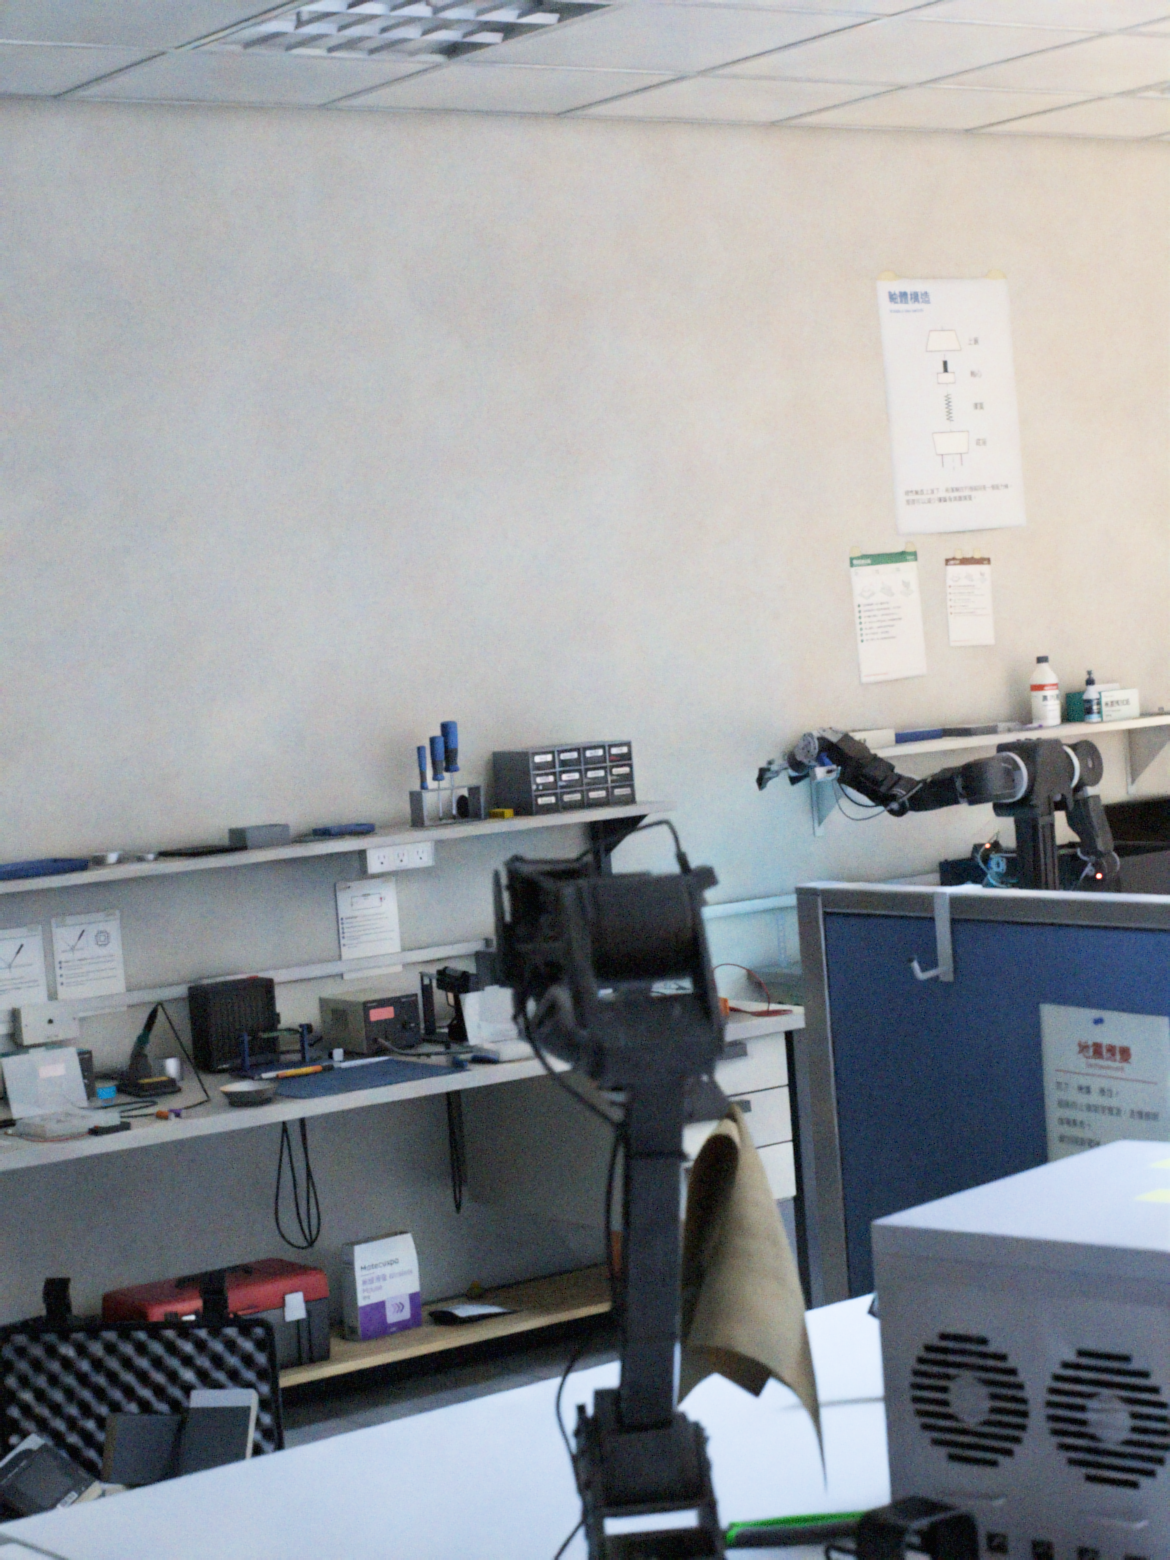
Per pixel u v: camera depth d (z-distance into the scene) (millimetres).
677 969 1930
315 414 6454
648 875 1946
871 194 7331
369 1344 6226
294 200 6424
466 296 6671
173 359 6262
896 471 7377
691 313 7023
